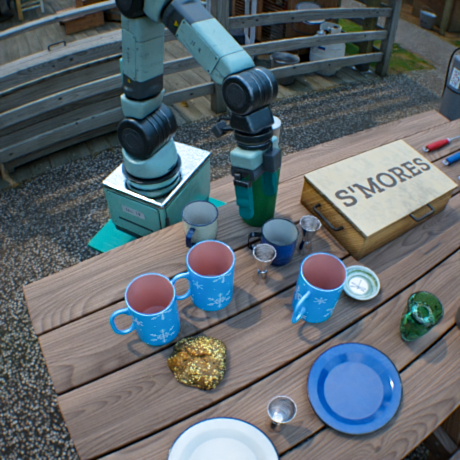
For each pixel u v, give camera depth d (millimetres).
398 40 4274
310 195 1029
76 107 2302
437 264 964
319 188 981
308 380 732
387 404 698
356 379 747
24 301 1714
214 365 738
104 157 2440
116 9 4213
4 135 2141
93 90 2198
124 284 897
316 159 1732
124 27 742
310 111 2862
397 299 880
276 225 951
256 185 920
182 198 1085
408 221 975
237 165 699
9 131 2139
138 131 913
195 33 620
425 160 1088
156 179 1016
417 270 937
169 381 745
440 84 3457
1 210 2117
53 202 2162
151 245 976
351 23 4566
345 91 3129
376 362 761
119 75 2225
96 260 940
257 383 748
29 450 1253
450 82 2631
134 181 1011
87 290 881
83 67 2149
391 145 1128
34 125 2216
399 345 799
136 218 1090
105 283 896
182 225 1022
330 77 3297
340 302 875
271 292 893
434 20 4757
